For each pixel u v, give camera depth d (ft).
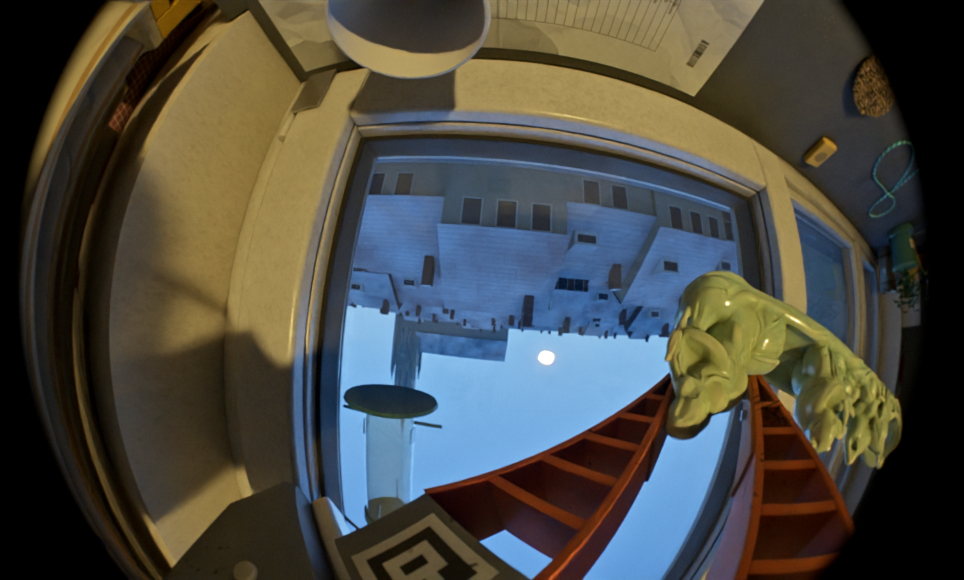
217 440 0.448
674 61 0.468
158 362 0.302
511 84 0.552
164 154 0.279
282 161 0.553
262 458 0.422
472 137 0.641
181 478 0.256
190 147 0.355
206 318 0.488
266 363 0.464
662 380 0.216
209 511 0.295
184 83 0.263
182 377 0.375
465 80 0.561
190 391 0.394
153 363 0.285
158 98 0.307
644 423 0.166
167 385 0.317
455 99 0.550
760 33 0.193
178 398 0.345
